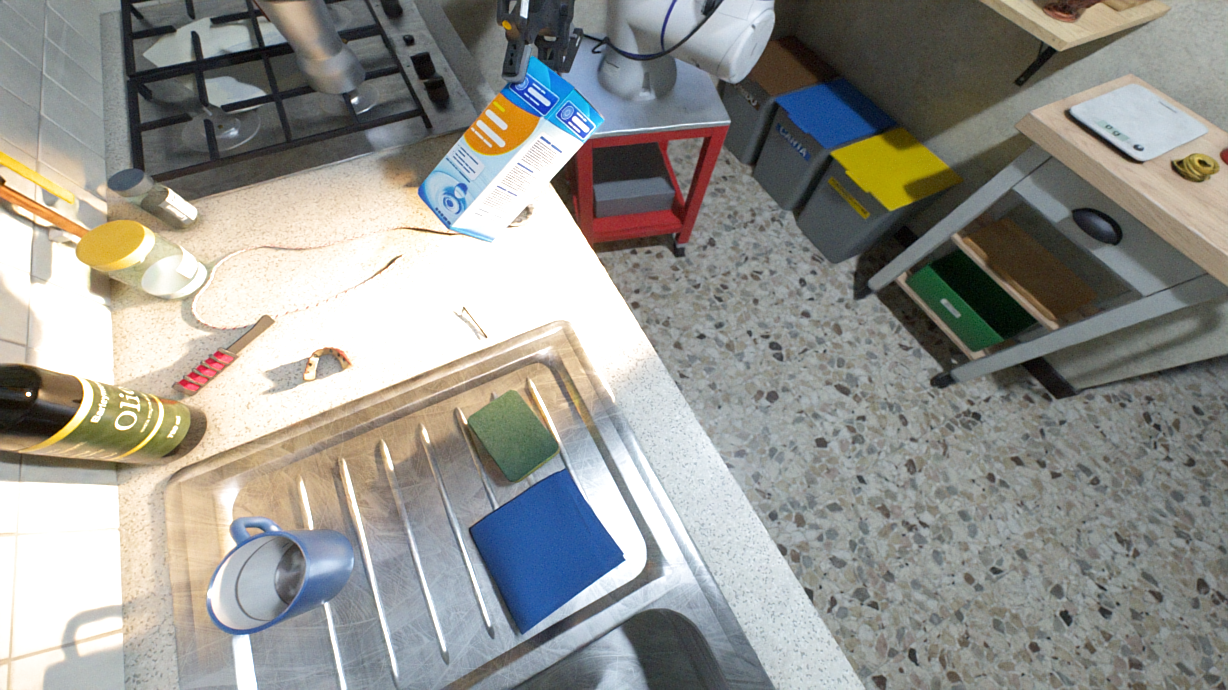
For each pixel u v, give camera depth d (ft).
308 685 1.421
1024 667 3.826
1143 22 3.158
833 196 5.177
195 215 2.183
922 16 4.602
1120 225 2.980
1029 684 3.772
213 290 2.050
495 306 2.079
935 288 4.651
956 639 3.898
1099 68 3.621
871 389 4.960
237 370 1.879
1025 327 4.381
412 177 2.428
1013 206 4.299
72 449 1.352
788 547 4.177
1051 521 4.394
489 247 2.235
